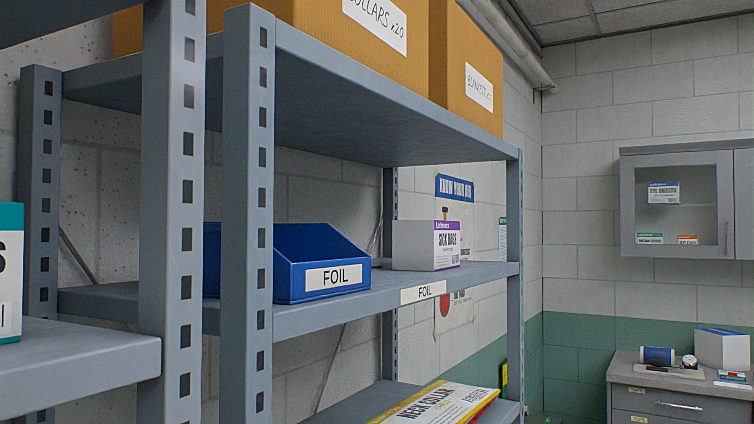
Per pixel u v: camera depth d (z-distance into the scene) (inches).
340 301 23.51
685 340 119.58
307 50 21.56
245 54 18.58
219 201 38.66
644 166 113.02
